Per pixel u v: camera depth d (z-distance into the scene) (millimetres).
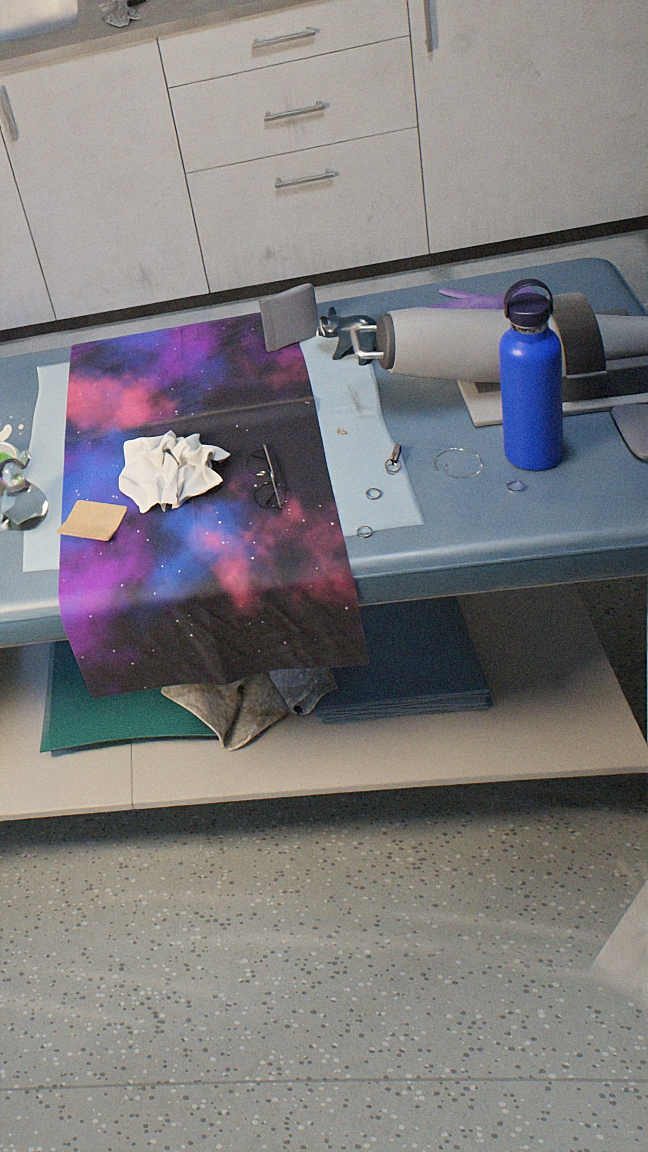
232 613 1584
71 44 2918
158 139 3059
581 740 1795
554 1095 1634
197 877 1999
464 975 1775
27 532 1746
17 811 1944
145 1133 1717
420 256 3253
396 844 1958
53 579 1656
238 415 1825
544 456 1567
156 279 3294
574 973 1743
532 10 2799
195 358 1992
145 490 1747
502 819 1948
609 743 1780
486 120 2958
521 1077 1659
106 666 1661
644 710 2041
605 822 1904
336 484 1660
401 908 1874
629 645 2148
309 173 3077
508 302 1475
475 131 2976
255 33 2883
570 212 3077
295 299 1904
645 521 1475
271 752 1910
